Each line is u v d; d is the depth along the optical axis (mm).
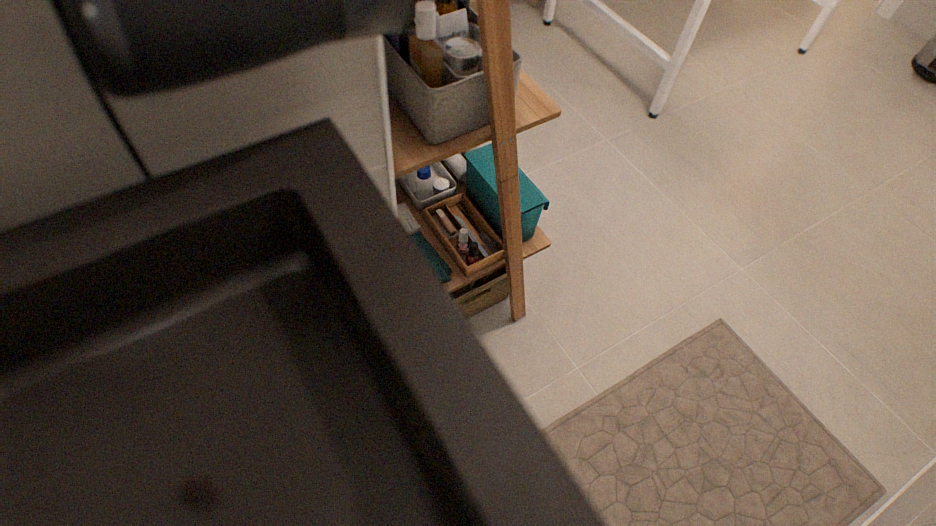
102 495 386
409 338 365
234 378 438
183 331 457
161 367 439
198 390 431
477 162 1145
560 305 1429
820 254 1559
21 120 411
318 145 465
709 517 1136
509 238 1041
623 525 1121
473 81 727
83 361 438
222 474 398
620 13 2233
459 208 1216
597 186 1677
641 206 1637
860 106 1948
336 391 433
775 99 1953
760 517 1140
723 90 1971
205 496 384
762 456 1213
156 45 340
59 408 417
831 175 1743
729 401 1283
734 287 1483
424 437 360
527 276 1478
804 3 2332
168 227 410
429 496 388
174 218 415
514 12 2208
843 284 1502
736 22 2228
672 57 1680
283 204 452
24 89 396
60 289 396
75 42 352
